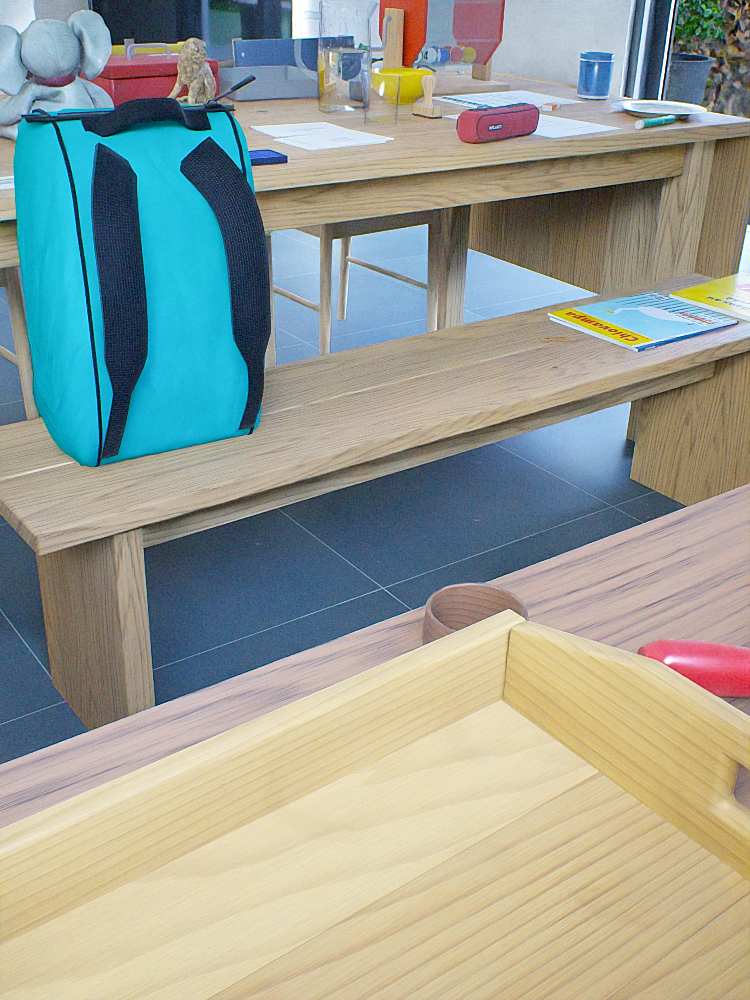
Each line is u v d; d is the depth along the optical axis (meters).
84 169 1.290
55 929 0.347
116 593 1.415
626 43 4.909
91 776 0.422
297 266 3.975
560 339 1.961
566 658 0.418
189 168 1.351
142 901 0.357
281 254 4.112
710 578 0.566
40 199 1.300
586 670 0.410
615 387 1.836
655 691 0.385
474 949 0.345
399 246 4.267
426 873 0.372
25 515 1.331
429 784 0.410
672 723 0.382
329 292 2.844
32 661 1.825
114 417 1.366
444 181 2.012
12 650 1.850
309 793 0.404
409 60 2.540
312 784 0.403
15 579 2.048
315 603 2.007
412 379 1.771
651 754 0.395
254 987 0.330
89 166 1.294
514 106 2.037
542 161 2.132
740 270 4.109
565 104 2.476
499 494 2.417
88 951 0.340
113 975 0.332
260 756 0.380
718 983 0.336
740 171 2.416
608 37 4.978
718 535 0.607
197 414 1.485
